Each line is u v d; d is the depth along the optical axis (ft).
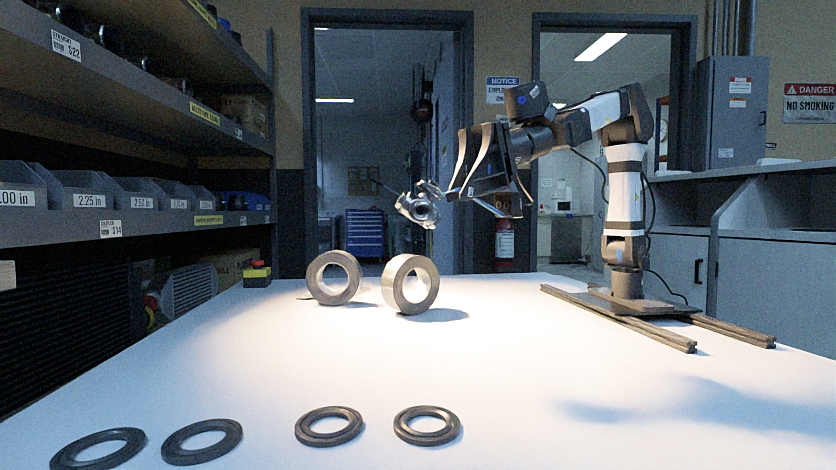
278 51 7.301
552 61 15.202
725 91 7.396
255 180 7.422
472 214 7.620
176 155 6.887
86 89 3.837
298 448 1.232
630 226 2.670
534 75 7.516
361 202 24.303
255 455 1.198
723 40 7.541
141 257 5.279
